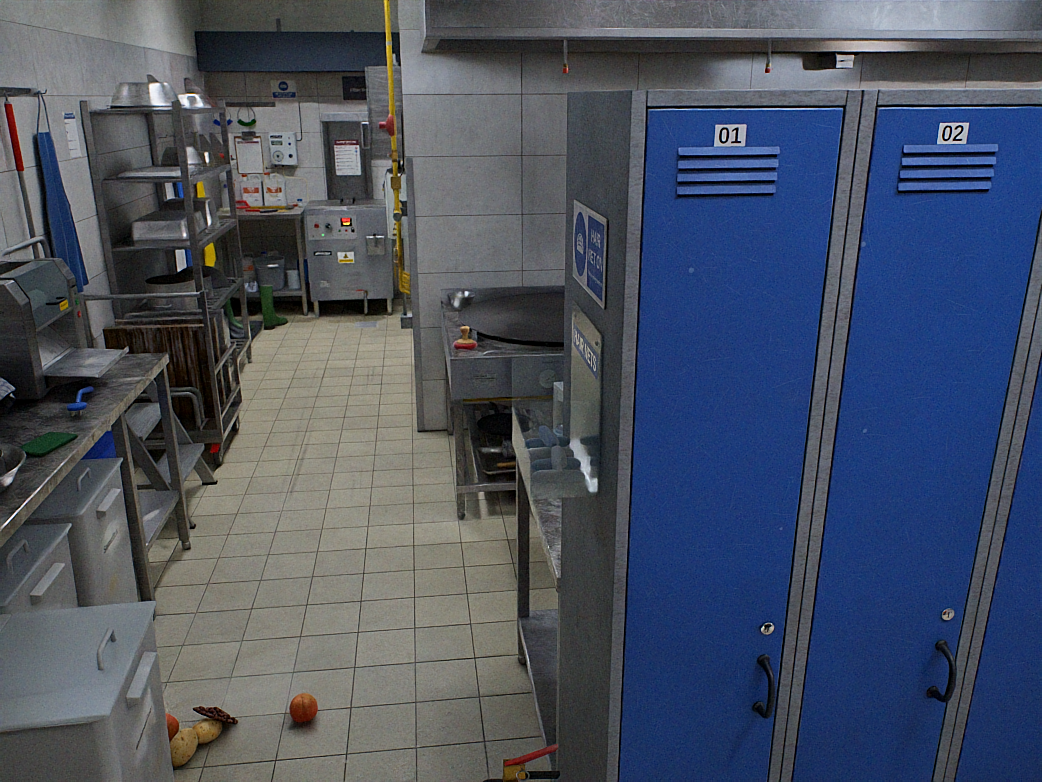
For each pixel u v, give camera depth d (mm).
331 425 4948
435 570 3428
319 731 2559
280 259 7503
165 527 3779
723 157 1085
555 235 4579
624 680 1331
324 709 2651
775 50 4176
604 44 4070
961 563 1337
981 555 1337
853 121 1091
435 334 4675
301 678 2793
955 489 1291
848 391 1215
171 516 3879
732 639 1331
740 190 1099
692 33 3187
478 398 3681
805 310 1167
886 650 1375
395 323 7177
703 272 1131
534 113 4362
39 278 3047
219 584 3335
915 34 3288
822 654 1362
